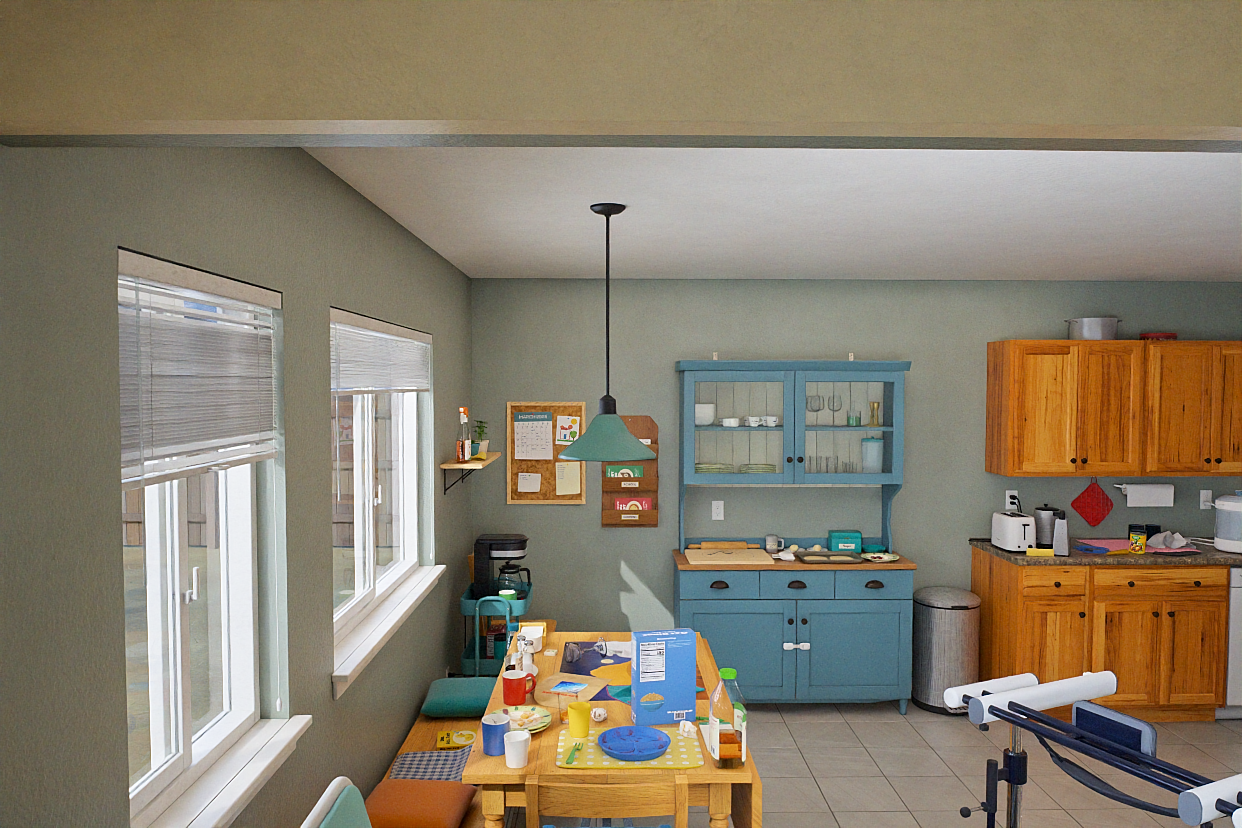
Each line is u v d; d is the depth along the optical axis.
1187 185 2.698
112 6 1.047
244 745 2.048
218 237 1.809
